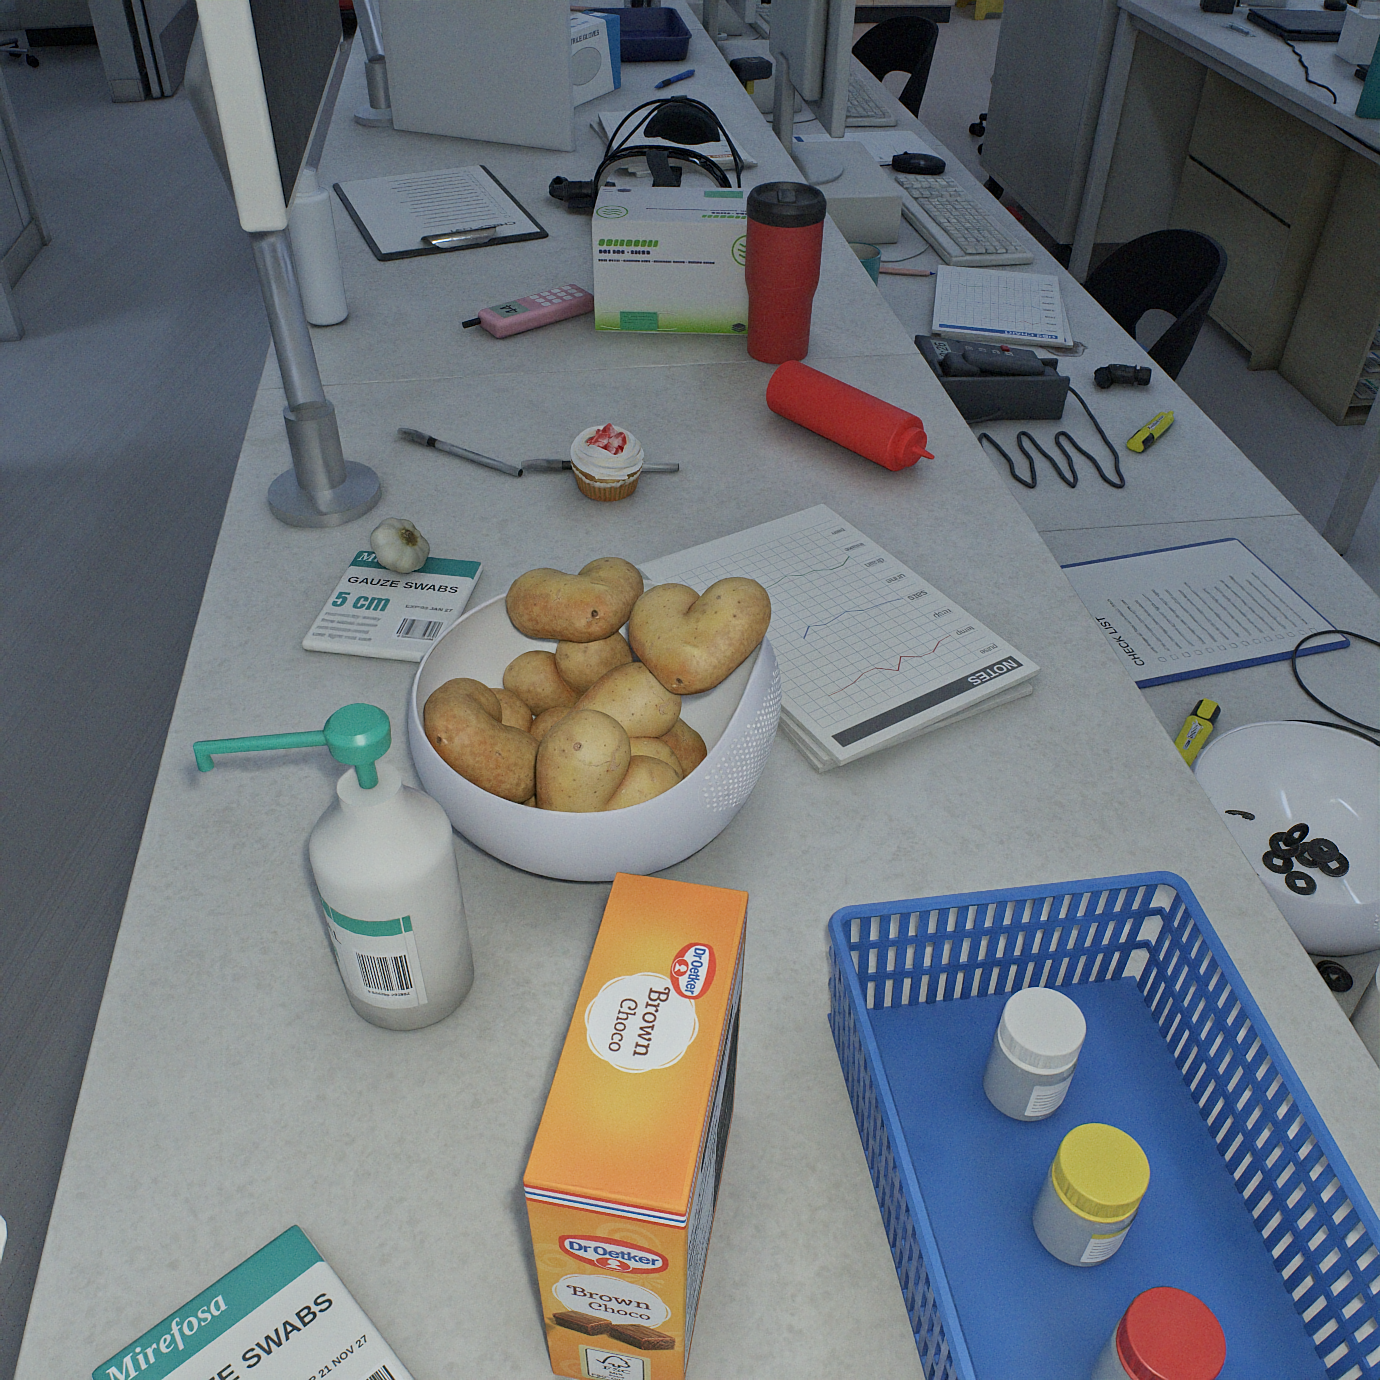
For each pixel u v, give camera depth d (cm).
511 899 77.7
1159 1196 62.8
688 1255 47.9
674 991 50.9
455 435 122.5
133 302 401.1
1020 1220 61.8
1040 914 68.6
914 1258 55.2
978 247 223.2
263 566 104.9
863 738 86.9
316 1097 66.9
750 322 134.4
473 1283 59.3
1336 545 293.9
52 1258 59.7
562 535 109.1
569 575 79.9
